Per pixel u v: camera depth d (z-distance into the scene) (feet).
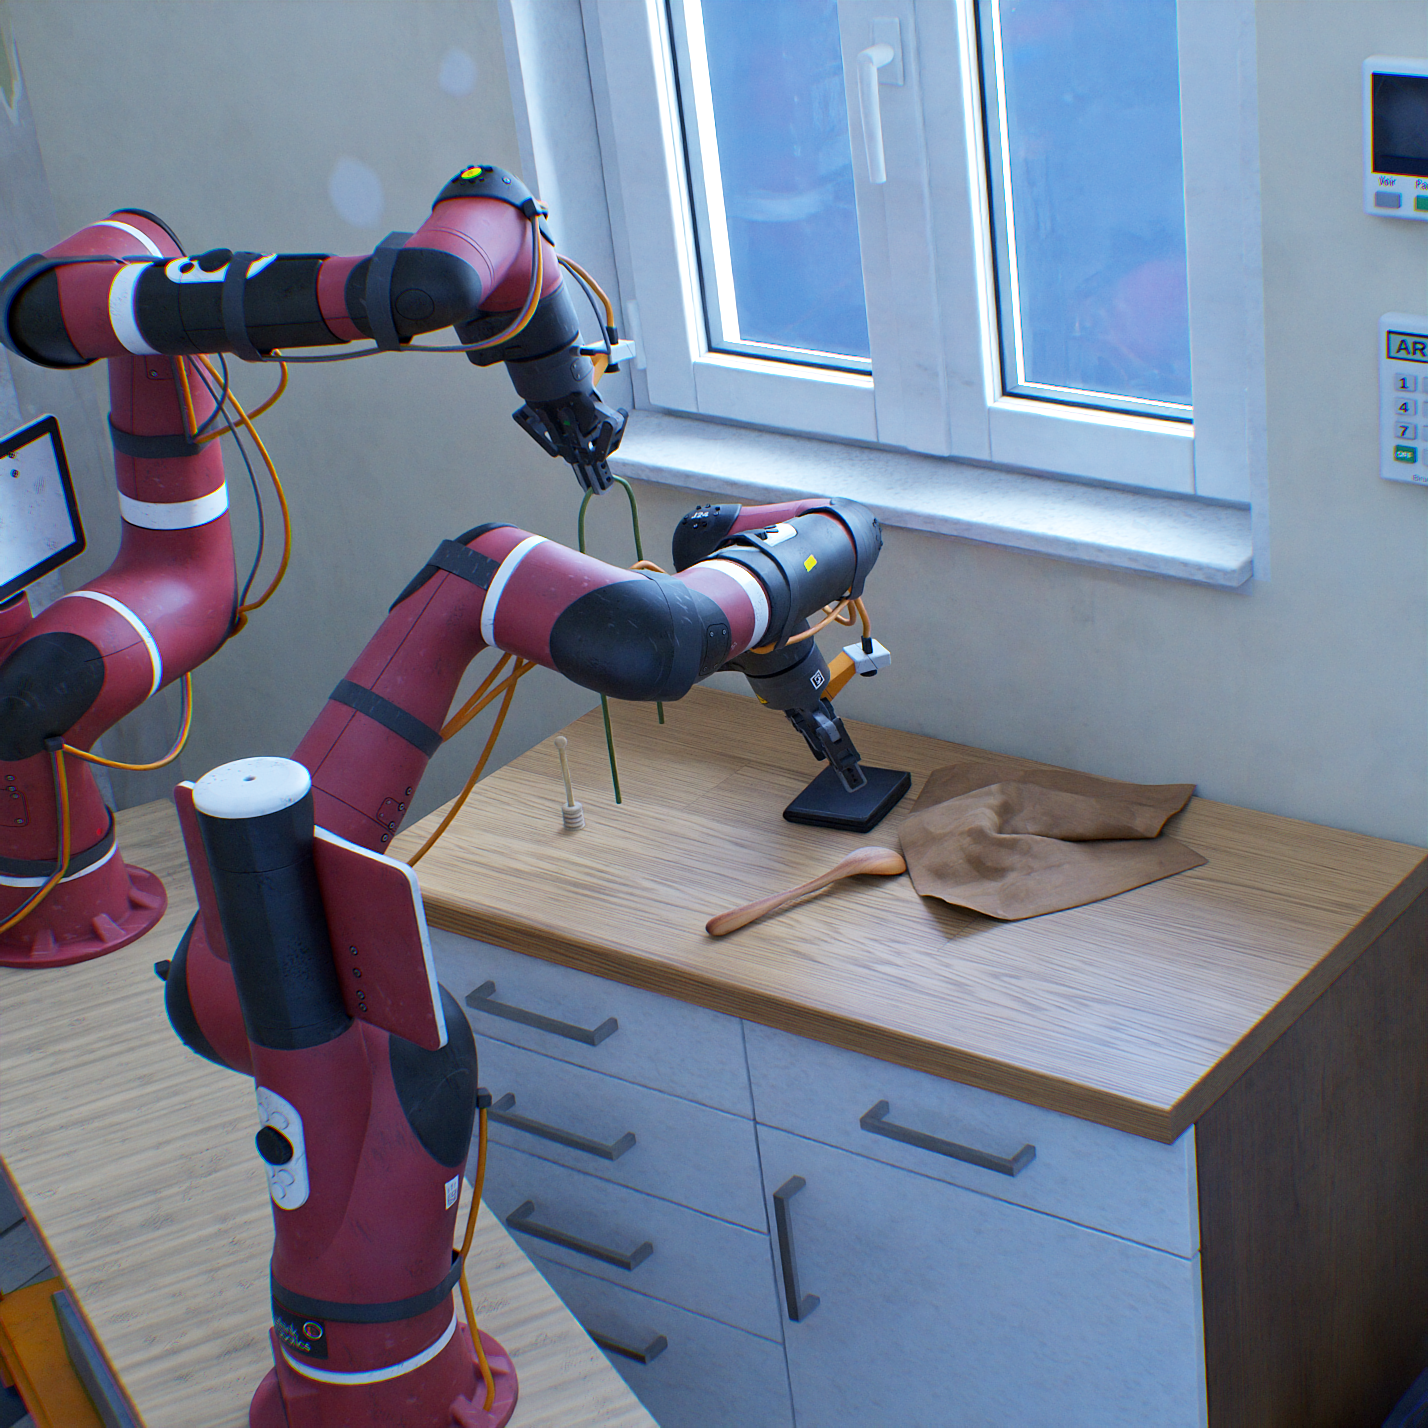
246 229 11.444
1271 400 9.194
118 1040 9.824
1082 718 10.197
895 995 9.094
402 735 8.152
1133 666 9.970
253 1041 7.399
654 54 10.300
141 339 9.093
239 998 7.805
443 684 8.250
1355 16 8.459
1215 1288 8.943
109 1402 10.686
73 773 10.075
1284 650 9.592
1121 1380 9.177
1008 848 9.618
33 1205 9.038
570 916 9.695
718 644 8.229
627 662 8.053
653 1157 9.983
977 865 9.614
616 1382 8.051
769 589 8.512
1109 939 9.263
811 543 8.832
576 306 10.800
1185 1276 8.814
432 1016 7.185
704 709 10.922
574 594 8.122
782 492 10.370
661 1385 10.545
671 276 10.696
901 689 10.608
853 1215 9.538
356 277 8.742
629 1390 8.016
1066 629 10.060
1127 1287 8.975
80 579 12.556
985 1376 9.531
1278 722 9.736
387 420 11.483
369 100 10.771
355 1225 7.556
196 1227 8.859
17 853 10.193
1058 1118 8.814
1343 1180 9.560
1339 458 9.150
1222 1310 9.019
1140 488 10.037
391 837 8.219
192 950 7.974
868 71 9.567
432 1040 7.222
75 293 9.134
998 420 10.161
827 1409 10.070
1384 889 9.372
